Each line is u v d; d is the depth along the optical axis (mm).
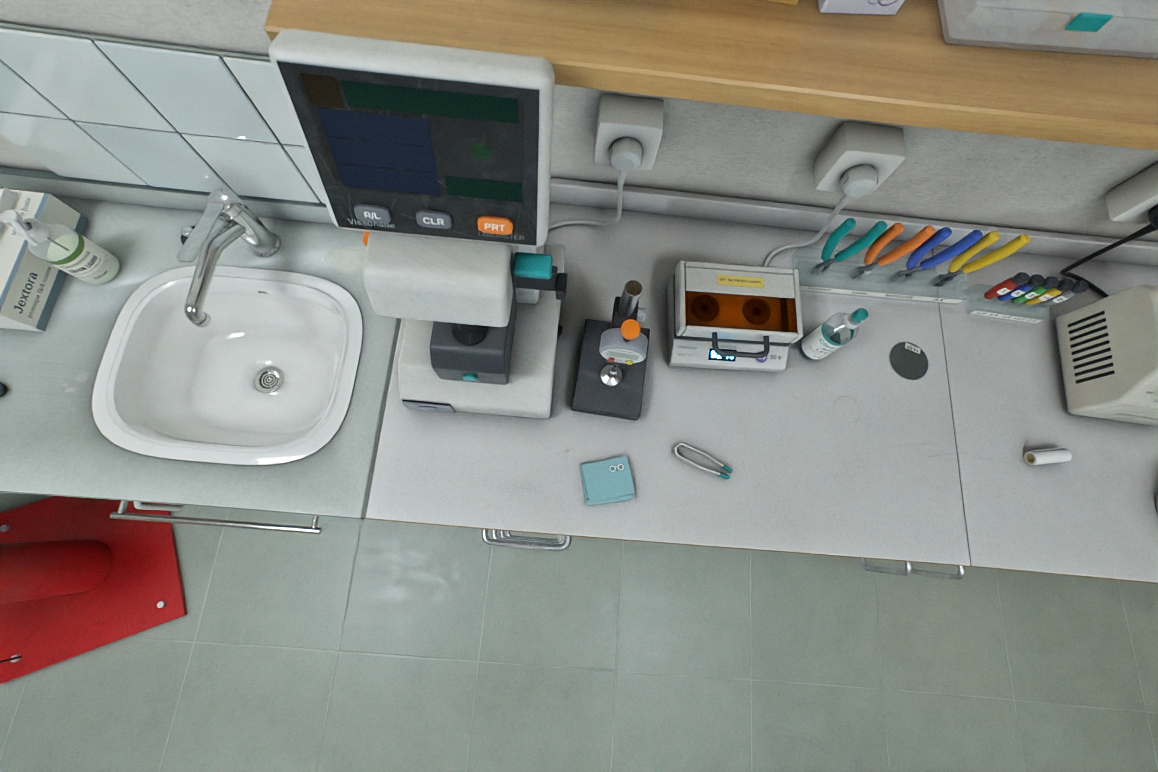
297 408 1016
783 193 826
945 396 825
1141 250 873
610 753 1450
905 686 1543
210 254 815
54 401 875
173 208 982
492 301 451
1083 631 1618
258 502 852
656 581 1579
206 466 862
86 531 1507
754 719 1495
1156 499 799
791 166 766
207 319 816
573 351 807
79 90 717
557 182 828
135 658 1441
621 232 868
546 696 1478
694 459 773
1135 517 792
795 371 821
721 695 1506
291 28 360
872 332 848
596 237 862
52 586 1329
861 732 1503
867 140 669
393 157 380
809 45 385
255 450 867
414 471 744
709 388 804
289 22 361
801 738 1489
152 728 1401
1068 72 393
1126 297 759
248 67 655
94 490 841
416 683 1466
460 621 1516
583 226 866
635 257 857
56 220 908
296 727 1420
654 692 1497
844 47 387
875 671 1549
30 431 860
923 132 685
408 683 1465
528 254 463
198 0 585
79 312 918
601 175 820
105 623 1448
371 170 390
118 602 1464
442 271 438
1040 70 392
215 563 1517
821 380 819
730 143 732
